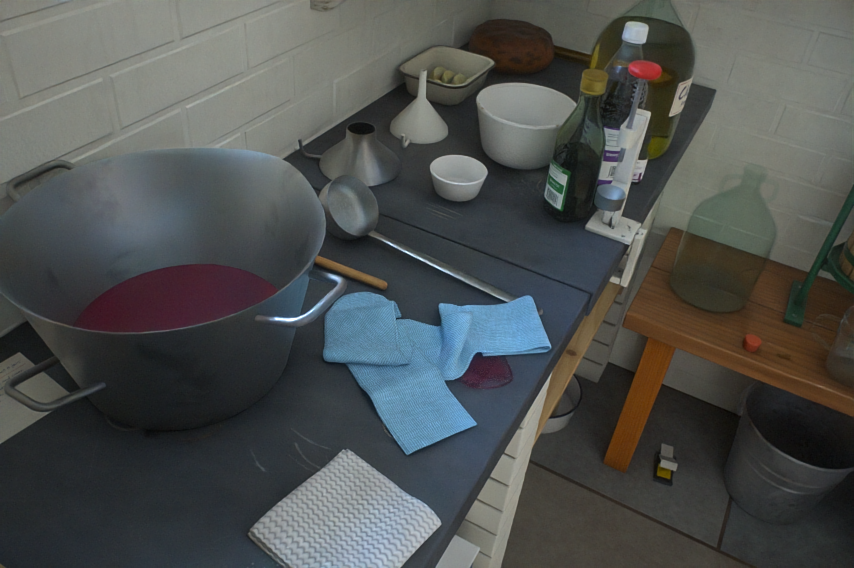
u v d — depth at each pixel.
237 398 0.730
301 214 0.798
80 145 0.825
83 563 0.619
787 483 1.607
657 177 1.236
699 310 1.536
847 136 1.492
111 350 0.614
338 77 1.253
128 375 0.645
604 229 1.080
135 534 0.643
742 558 1.641
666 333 1.489
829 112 1.488
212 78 0.976
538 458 1.820
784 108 1.525
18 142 0.755
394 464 0.725
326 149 1.223
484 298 0.943
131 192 0.824
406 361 0.815
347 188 1.040
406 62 1.421
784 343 1.473
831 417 1.726
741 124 1.585
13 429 0.721
